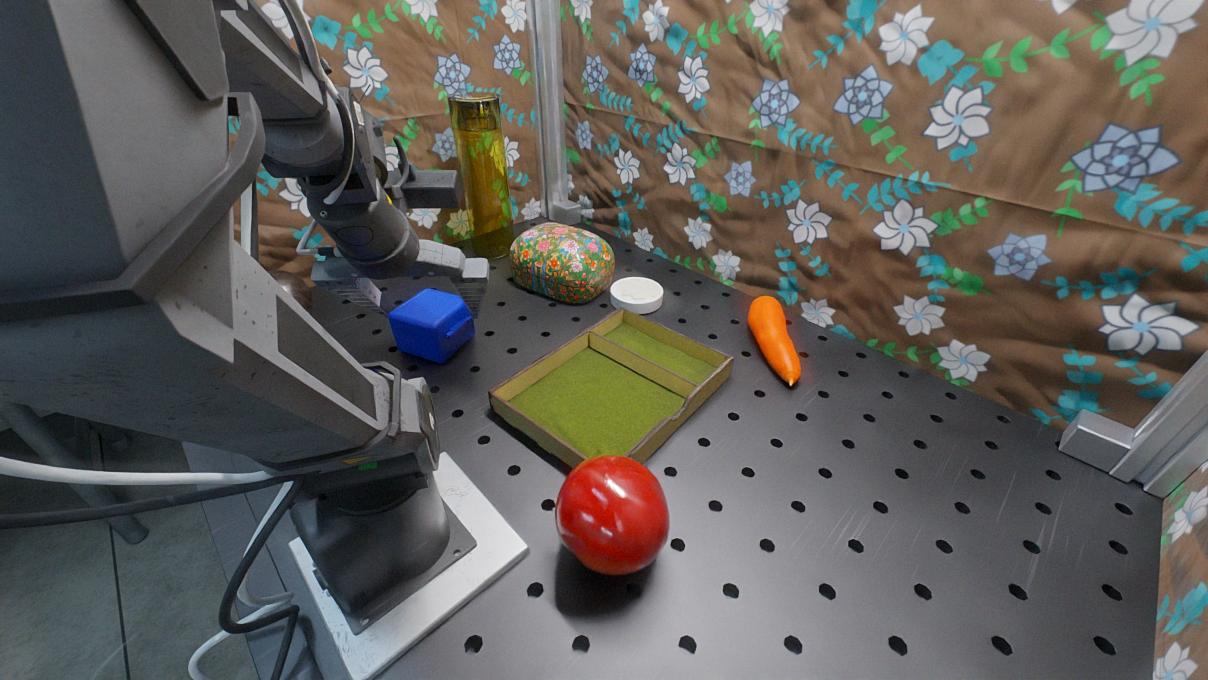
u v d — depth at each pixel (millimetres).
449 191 461
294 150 272
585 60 771
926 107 477
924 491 438
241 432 165
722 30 593
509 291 716
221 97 98
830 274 619
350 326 632
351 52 626
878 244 562
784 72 560
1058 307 466
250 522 401
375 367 259
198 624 1073
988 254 489
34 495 1333
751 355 600
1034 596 362
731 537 396
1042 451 481
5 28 63
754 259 692
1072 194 427
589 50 756
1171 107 368
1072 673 320
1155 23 358
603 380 548
